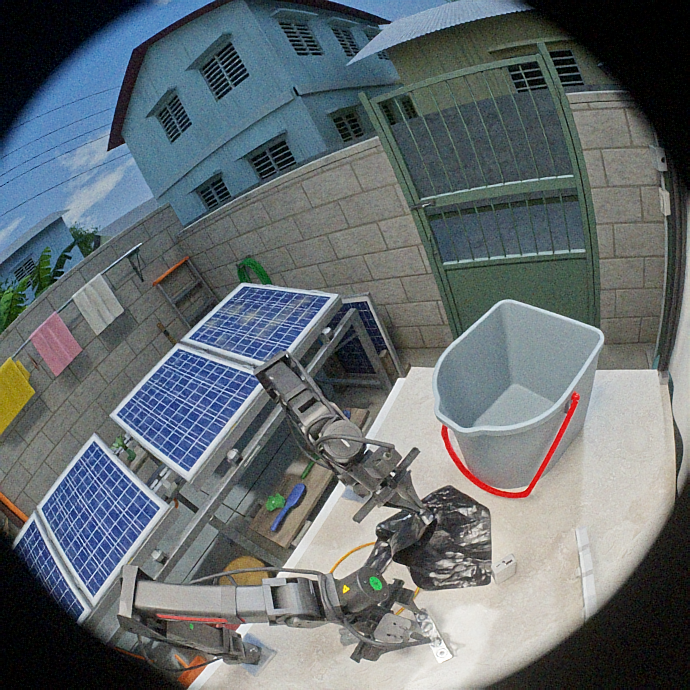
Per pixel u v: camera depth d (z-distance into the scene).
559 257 1.547
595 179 1.163
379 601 0.346
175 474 1.128
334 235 2.258
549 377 0.722
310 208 2.201
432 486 0.744
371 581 0.374
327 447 0.506
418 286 2.195
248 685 0.425
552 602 0.375
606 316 1.560
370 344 1.891
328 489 1.857
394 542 0.546
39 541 0.821
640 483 0.441
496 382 0.826
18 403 1.676
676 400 0.474
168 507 0.959
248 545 1.184
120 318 2.722
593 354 0.501
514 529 0.553
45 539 0.833
